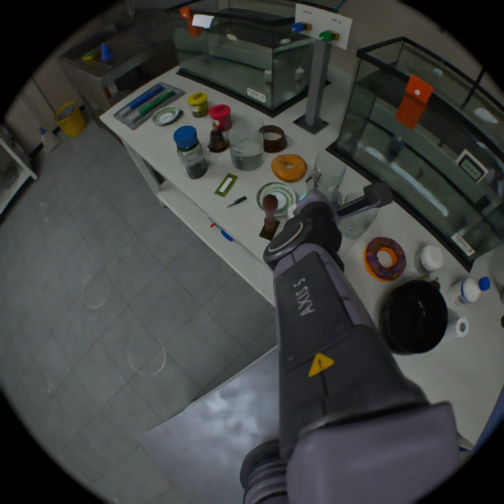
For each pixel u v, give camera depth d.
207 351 1.215
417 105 0.378
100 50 0.837
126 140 0.712
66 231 1.465
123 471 0.942
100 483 0.880
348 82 0.742
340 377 0.084
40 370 1.130
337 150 0.651
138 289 1.324
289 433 0.075
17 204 1.596
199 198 0.622
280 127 0.702
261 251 0.573
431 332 0.462
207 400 0.579
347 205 0.281
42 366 1.141
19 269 1.375
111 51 0.724
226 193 0.623
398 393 0.063
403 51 0.499
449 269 0.547
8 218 1.552
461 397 0.431
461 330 0.437
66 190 1.591
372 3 0.413
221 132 0.633
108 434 1.028
